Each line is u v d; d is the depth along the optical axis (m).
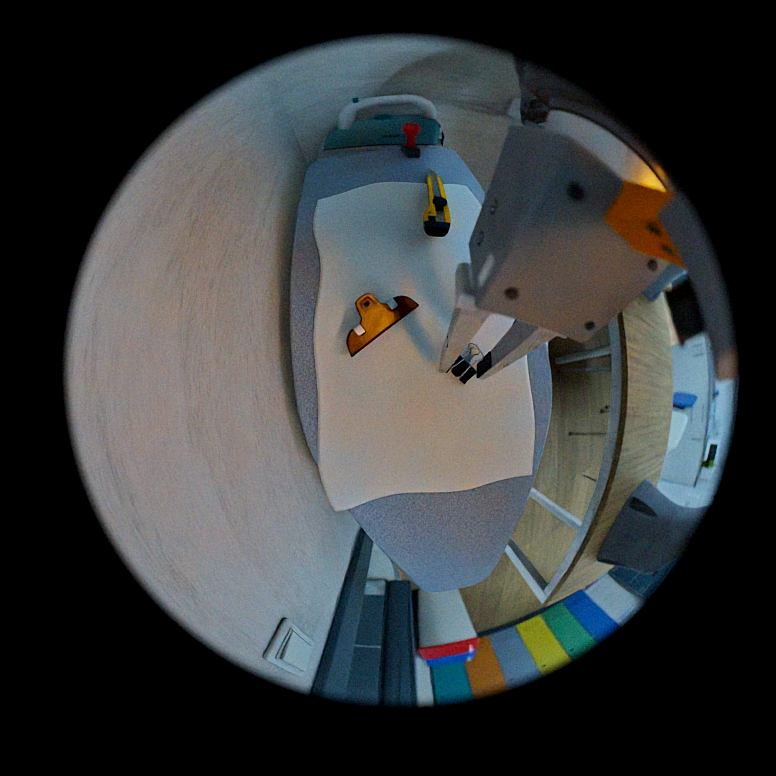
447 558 0.208
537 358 0.234
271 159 0.195
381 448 0.222
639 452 0.214
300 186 0.354
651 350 0.234
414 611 0.850
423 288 0.240
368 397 0.228
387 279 0.239
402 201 0.255
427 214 0.232
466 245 0.247
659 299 0.251
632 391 0.226
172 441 0.083
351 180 0.262
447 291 0.240
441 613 0.678
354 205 0.254
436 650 0.368
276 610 0.086
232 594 0.058
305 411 0.227
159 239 0.059
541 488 1.047
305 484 0.280
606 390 1.107
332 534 0.307
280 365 0.285
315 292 0.241
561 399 1.102
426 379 0.230
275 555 0.146
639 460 0.212
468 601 0.940
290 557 0.168
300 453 0.294
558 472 1.056
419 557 0.209
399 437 0.224
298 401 0.229
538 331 0.122
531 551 0.991
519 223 0.050
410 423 0.226
